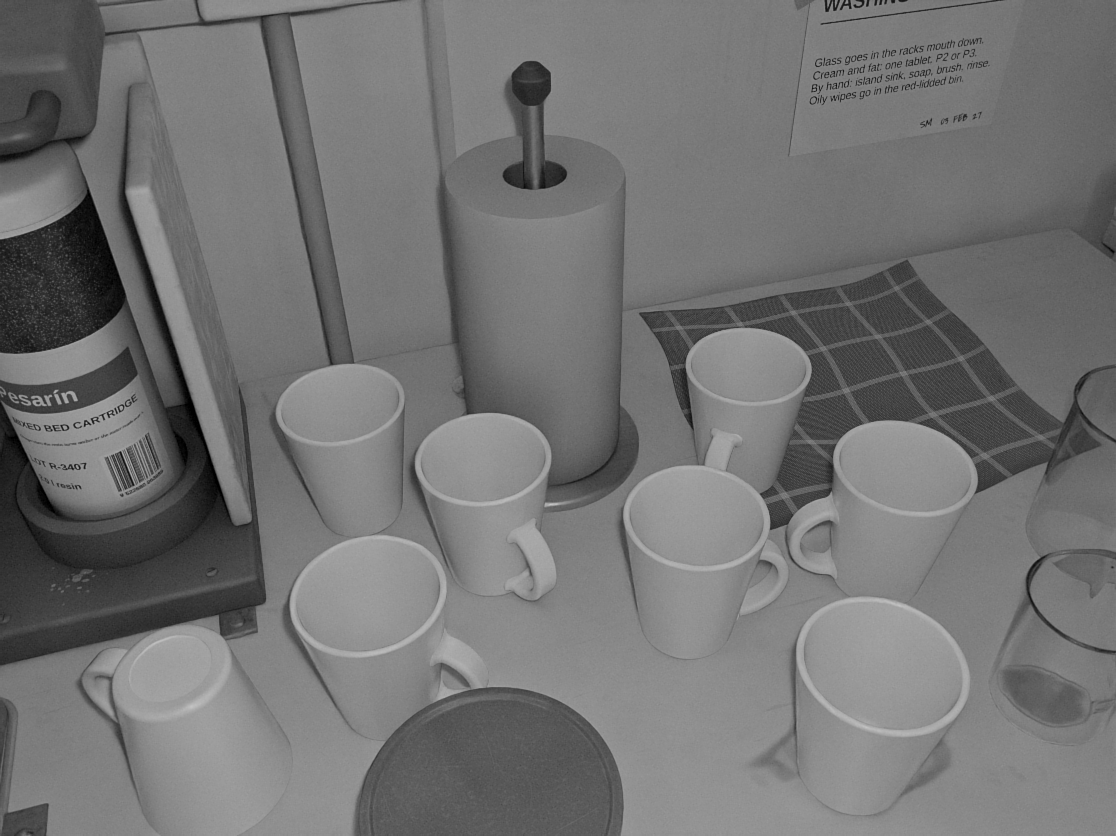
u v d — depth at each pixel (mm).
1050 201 1062
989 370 881
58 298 581
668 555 681
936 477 676
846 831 573
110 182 691
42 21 527
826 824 576
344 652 542
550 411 721
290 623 690
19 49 498
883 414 841
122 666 538
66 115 509
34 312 579
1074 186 1059
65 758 616
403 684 574
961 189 1017
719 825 577
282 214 826
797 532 674
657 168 901
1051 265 1007
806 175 952
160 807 558
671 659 662
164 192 606
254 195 810
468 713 538
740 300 970
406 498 778
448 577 718
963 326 930
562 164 676
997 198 1039
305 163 726
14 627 654
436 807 498
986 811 580
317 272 785
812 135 924
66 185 563
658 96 858
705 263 982
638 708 635
